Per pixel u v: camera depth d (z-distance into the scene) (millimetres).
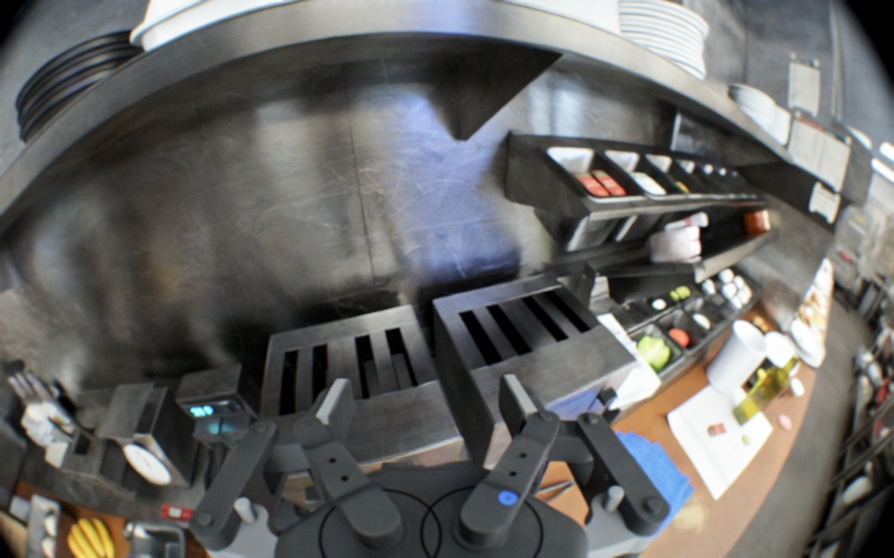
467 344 488
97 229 313
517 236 660
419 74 401
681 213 531
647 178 496
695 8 354
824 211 372
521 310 553
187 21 103
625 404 520
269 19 109
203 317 518
